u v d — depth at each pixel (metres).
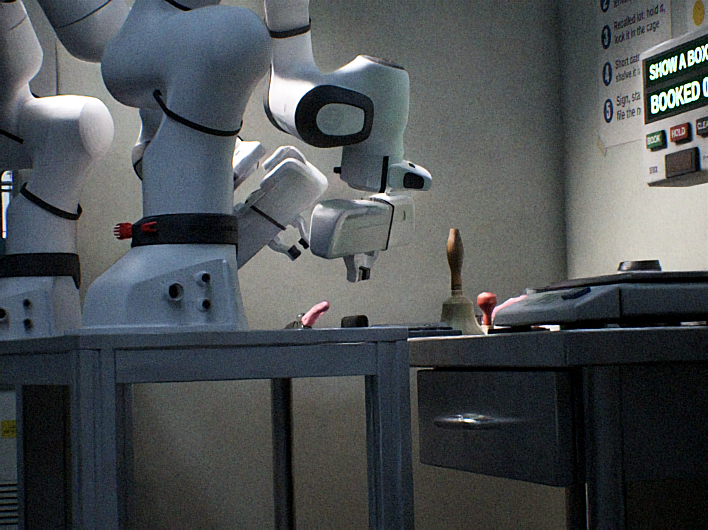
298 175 2.579
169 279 2.027
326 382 3.141
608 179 3.093
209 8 2.059
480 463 1.918
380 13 3.215
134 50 2.111
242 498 3.087
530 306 1.836
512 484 3.223
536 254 3.265
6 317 2.681
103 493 1.848
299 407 3.125
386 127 2.455
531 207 3.269
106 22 2.545
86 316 2.047
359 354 1.982
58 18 2.541
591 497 1.673
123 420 2.976
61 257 2.724
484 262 3.237
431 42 3.238
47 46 3.043
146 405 3.052
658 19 2.888
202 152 2.068
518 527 3.220
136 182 3.074
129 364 1.870
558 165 3.289
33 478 2.987
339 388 3.147
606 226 3.104
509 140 3.266
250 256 2.633
